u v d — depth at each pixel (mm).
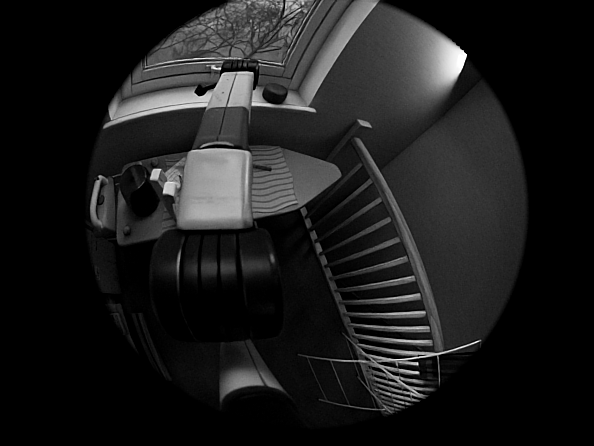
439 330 692
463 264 1208
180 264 94
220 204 134
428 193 1489
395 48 512
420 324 1624
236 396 58
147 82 389
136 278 907
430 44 461
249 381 76
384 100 867
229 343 165
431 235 1514
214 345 980
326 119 907
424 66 621
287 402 65
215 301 91
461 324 1138
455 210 1263
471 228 1132
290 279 1489
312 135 1003
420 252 1641
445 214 1359
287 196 775
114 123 325
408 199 1699
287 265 1535
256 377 84
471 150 1020
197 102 521
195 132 648
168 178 565
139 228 452
